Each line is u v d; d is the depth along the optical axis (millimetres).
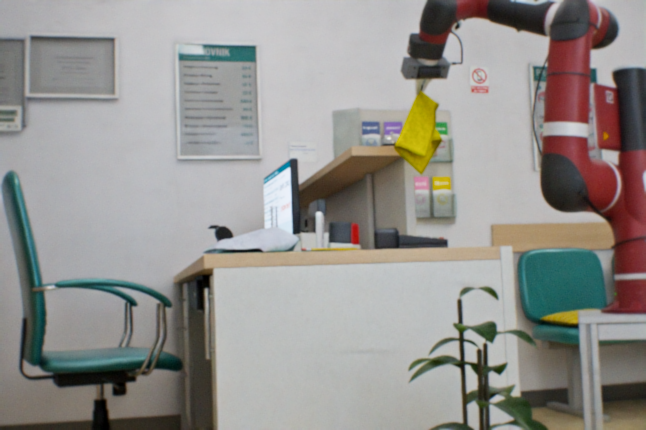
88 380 2908
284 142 4138
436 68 2313
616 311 1933
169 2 4082
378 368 1778
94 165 3931
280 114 4147
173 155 4015
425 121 2377
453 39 4386
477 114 4375
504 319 1850
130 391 3868
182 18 4088
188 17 4095
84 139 3932
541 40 4497
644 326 1821
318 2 4246
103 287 3306
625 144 1996
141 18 4045
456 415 1805
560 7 1945
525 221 4375
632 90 1994
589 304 4264
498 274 1856
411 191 2548
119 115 3978
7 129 3834
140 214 3955
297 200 3091
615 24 2020
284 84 4167
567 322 3845
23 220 2724
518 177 4390
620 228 1991
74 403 3810
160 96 4029
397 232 1948
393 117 4259
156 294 2793
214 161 4055
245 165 4085
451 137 4317
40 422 3770
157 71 4037
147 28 4046
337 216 3462
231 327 1720
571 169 1902
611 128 1990
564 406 4085
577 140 1903
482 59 4411
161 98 4029
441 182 4265
